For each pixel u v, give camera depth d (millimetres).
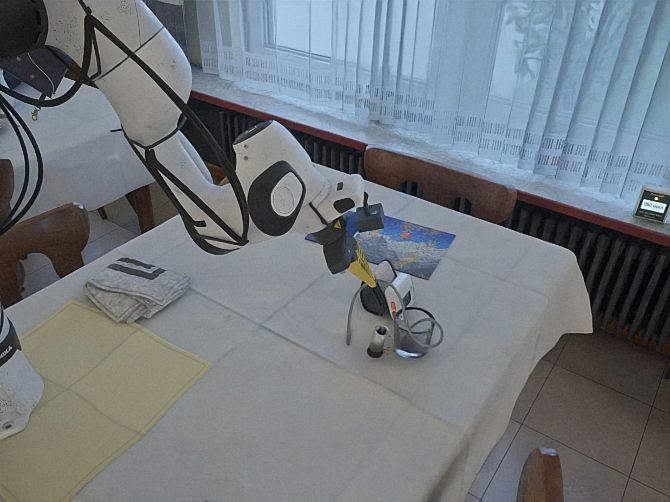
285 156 853
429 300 1234
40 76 1884
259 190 797
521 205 2106
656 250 1905
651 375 2108
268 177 811
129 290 1191
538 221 2043
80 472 881
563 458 1812
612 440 1872
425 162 1665
